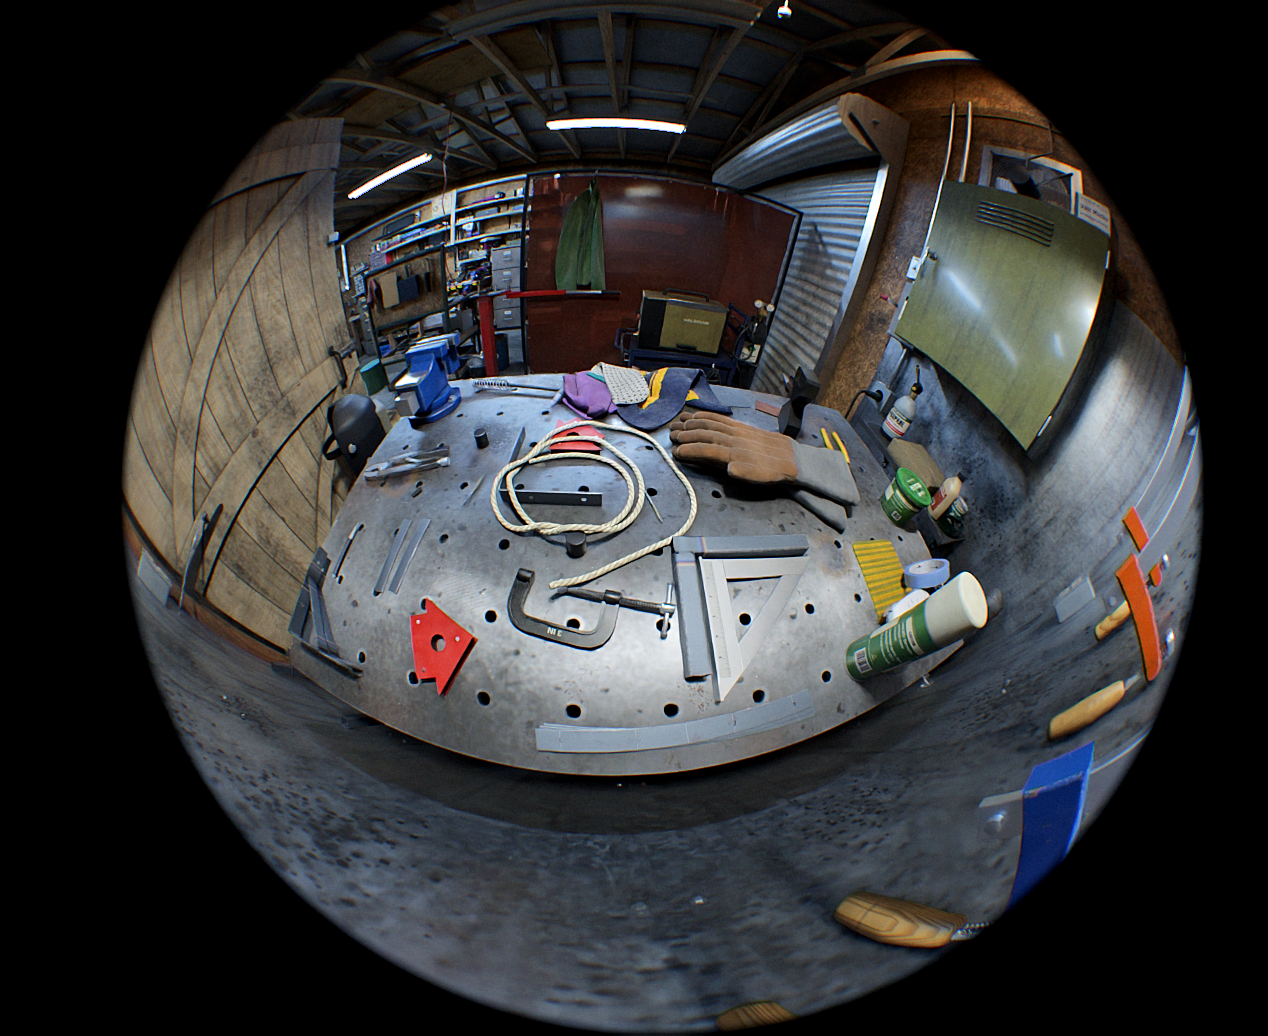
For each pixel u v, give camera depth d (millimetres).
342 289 1864
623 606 326
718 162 1785
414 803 98
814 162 691
